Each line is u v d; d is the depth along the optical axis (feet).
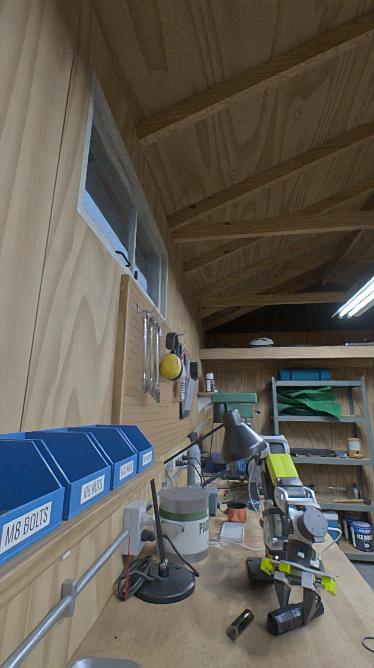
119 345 2.724
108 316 2.579
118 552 2.655
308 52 3.759
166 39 3.201
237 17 3.273
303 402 10.224
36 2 1.694
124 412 2.674
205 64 3.576
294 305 12.939
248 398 7.064
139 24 3.000
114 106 2.856
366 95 4.979
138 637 2.017
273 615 2.081
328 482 10.821
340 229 5.368
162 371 3.745
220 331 13.140
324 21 3.664
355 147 6.100
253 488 4.952
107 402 2.509
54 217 1.813
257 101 4.290
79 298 2.088
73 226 2.034
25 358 1.523
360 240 10.167
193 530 3.076
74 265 2.033
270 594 2.508
